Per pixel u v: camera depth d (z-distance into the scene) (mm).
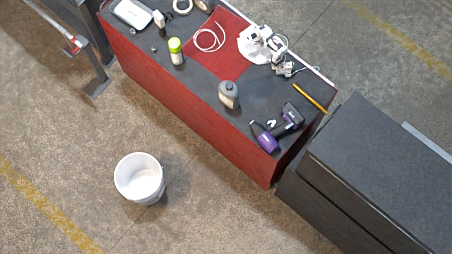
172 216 3661
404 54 4006
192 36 2971
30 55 4001
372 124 2397
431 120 3858
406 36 4048
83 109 3880
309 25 4074
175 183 3726
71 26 3859
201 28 2985
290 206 3472
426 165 2344
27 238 3618
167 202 3688
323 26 4071
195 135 3825
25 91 3920
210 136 3421
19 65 3978
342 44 4029
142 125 3846
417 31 4060
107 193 3706
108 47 3828
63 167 3758
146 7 2980
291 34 4052
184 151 3791
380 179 2326
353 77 3953
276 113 2845
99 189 3714
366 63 3985
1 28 4065
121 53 3356
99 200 3692
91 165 3762
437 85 3935
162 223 3647
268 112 2846
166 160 3773
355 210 2572
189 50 2947
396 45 4027
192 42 2960
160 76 3100
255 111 2848
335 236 3239
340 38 4043
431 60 3992
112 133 3829
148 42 2962
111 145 3804
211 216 3661
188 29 2985
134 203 3416
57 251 3594
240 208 3677
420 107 3886
